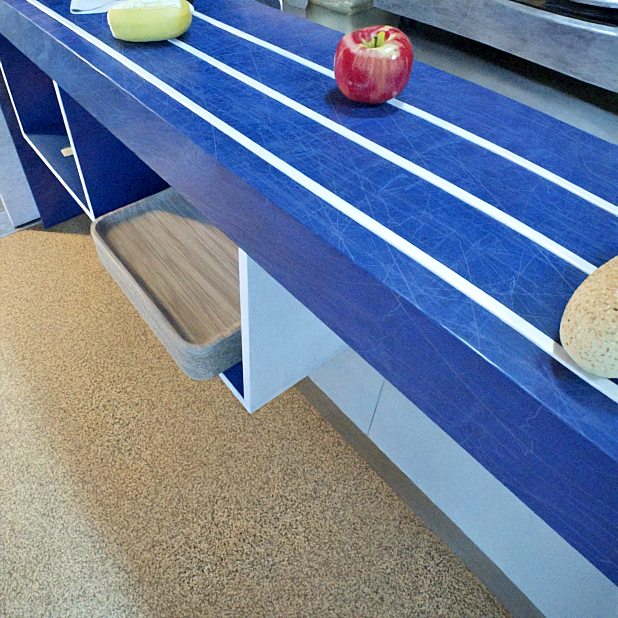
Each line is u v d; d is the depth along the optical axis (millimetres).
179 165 590
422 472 1004
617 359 270
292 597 979
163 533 1090
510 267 373
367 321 405
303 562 1030
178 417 1299
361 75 533
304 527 1085
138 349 1466
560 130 517
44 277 1710
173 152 589
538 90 630
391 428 1036
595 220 407
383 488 1138
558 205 424
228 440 1247
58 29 823
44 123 1606
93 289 1656
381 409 1038
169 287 938
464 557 992
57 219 1911
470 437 356
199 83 640
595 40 568
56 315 1580
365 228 415
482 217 418
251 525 1095
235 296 912
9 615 972
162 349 1461
